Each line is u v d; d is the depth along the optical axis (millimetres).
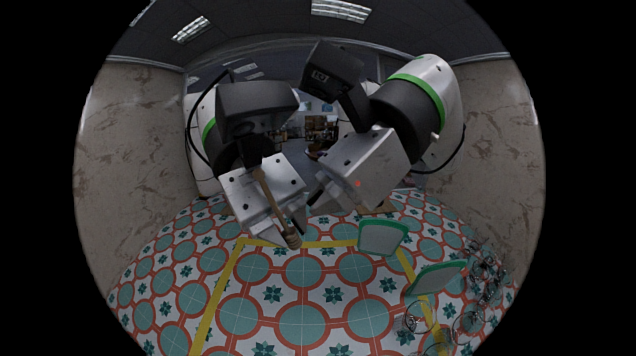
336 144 177
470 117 391
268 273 399
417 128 97
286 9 1409
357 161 102
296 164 4200
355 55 3177
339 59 86
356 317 249
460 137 133
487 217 310
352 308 278
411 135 107
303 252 493
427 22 791
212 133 148
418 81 95
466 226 449
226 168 162
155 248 364
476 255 269
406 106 97
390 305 259
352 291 331
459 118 115
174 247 415
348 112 136
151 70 276
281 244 141
